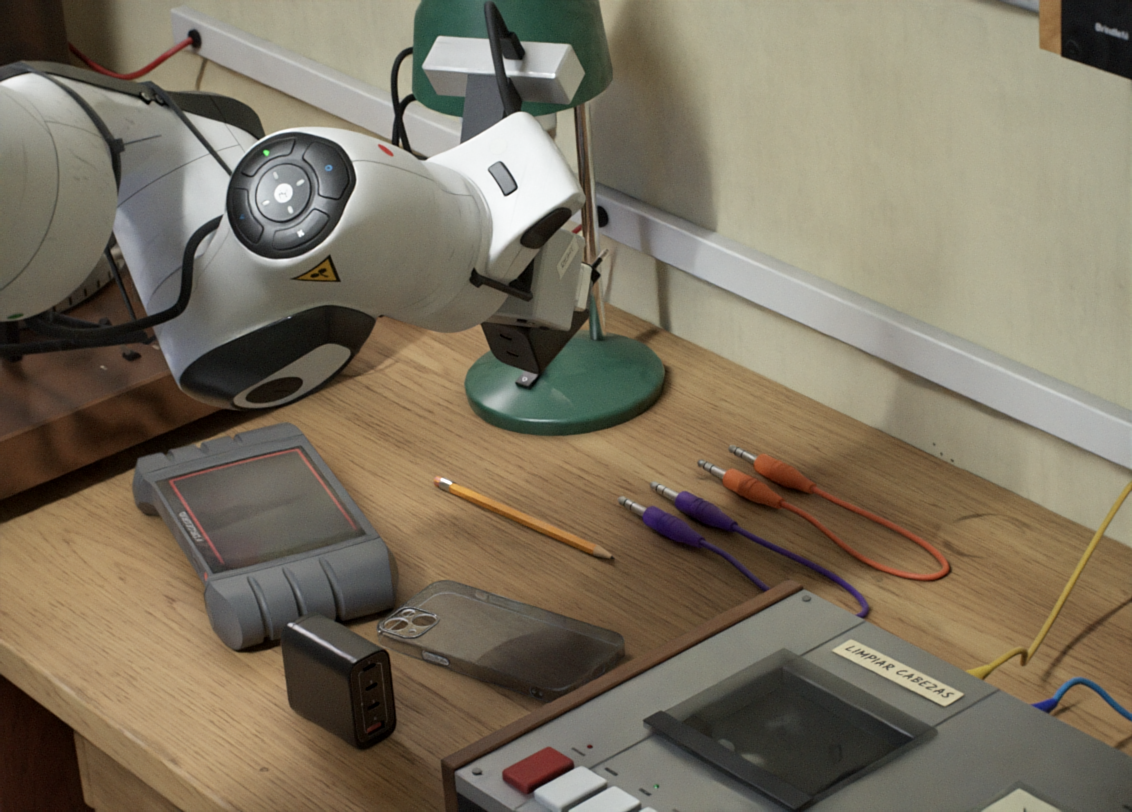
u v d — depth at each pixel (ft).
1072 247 6.617
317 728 6.375
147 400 7.320
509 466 7.272
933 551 6.788
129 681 6.578
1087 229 6.564
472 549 6.954
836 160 7.118
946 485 7.056
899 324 7.058
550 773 5.643
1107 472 6.765
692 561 6.845
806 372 7.463
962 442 7.106
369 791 6.168
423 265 5.670
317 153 5.505
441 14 6.963
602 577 6.812
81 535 7.129
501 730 5.794
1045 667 6.386
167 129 5.718
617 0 7.550
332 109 8.616
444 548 6.967
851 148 7.064
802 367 7.469
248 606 6.594
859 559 6.787
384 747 6.298
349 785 6.191
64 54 9.193
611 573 6.824
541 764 5.666
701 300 7.691
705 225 7.578
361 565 6.683
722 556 6.812
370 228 5.516
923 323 7.052
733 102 7.336
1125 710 6.046
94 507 7.238
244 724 6.406
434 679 6.504
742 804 5.550
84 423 7.229
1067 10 5.269
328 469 7.064
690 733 5.717
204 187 5.745
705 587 6.747
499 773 5.685
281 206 5.501
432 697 6.445
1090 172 6.501
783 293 7.340
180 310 5.565
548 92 6.004
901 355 7.083
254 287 5.577
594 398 7.410
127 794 7.118
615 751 5.721
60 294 5.125
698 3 7.314
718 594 6.718
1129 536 6.779
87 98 5.403
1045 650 6.440
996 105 6.652
